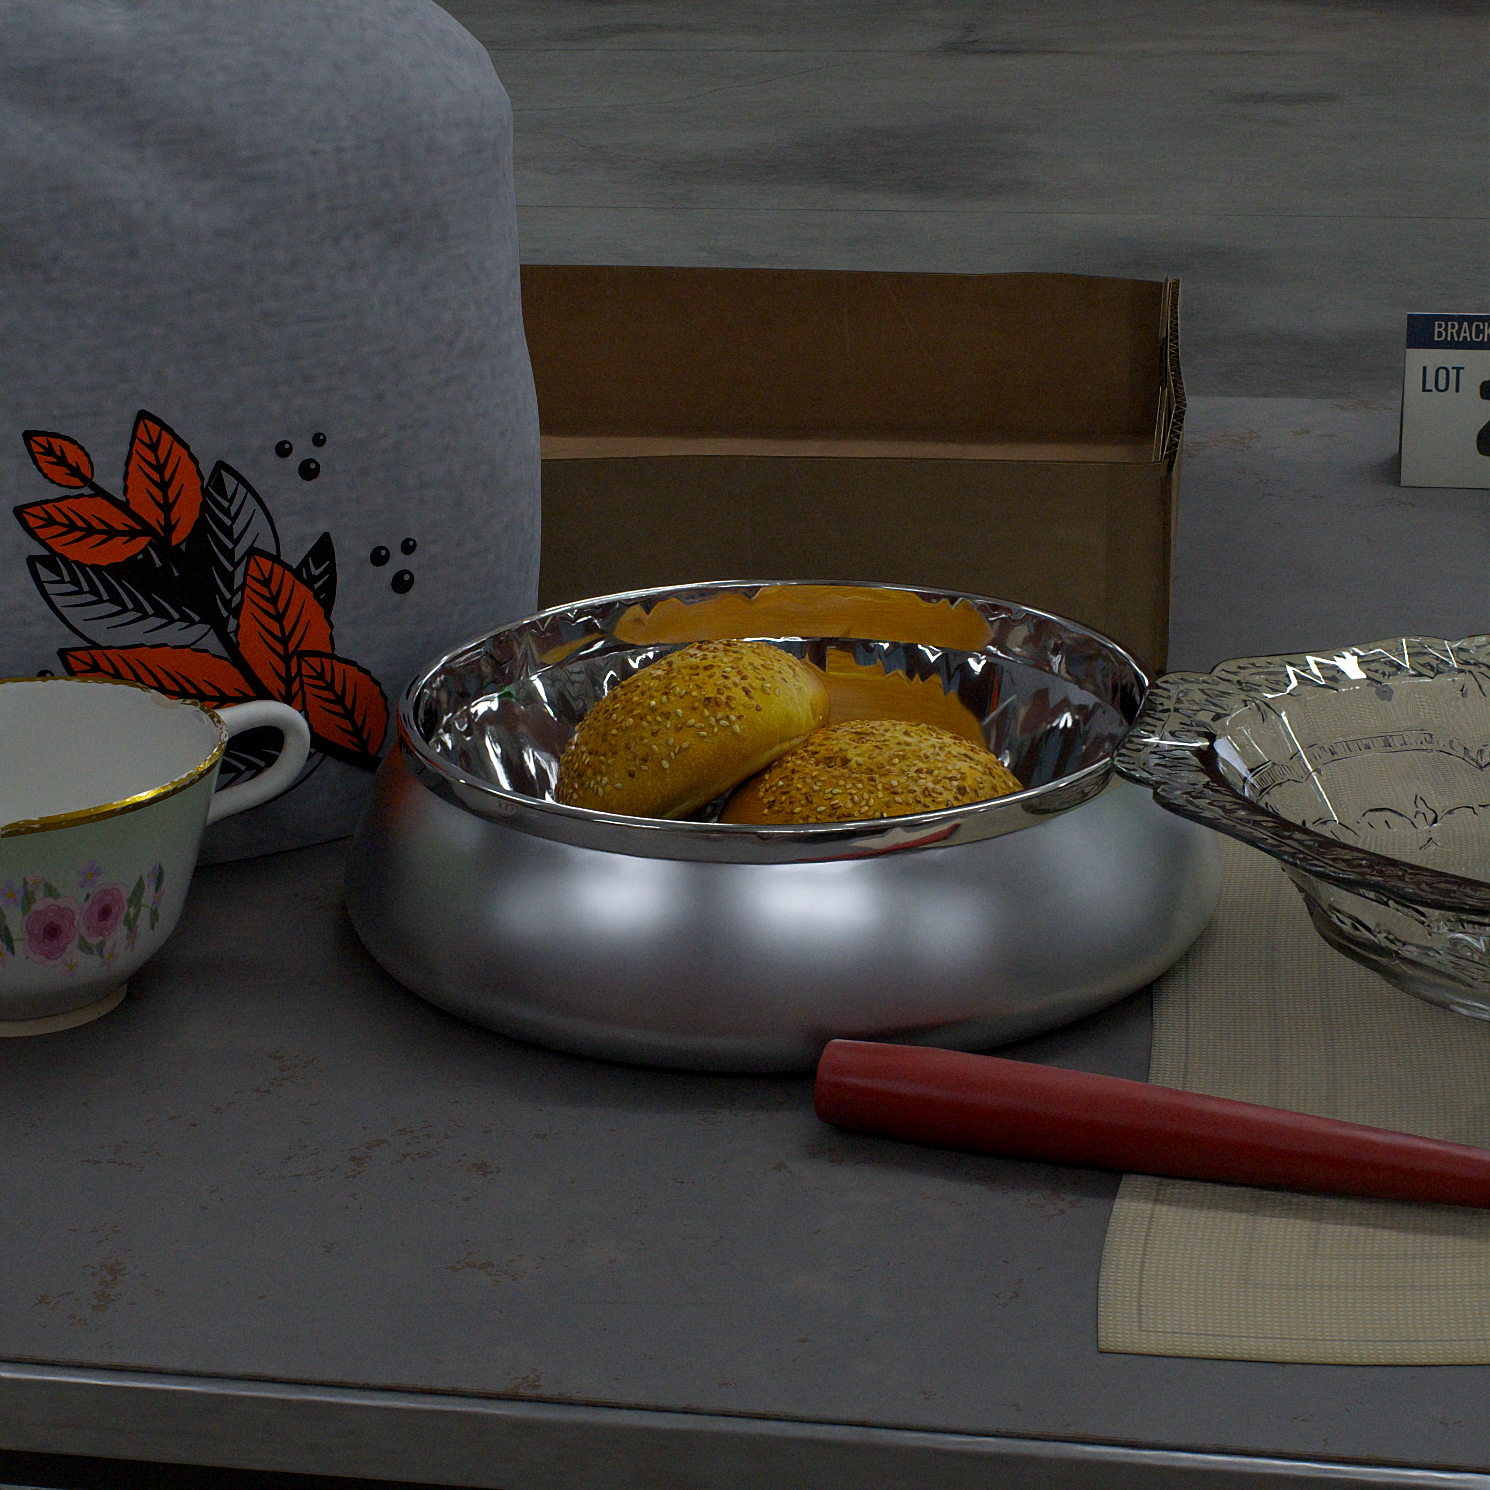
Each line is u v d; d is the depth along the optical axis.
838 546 0.932
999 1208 0.634
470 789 0.709
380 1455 0.579
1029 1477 0.557
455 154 0.794
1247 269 5.031
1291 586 1.013
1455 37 7.391
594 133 6.366
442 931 0.710
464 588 0.820
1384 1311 0.593
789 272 1.176
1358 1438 0.554
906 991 0.681
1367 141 6.106
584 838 0.690
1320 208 5.489
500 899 0.700
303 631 0.793
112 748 0.759
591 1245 0.623
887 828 0.681
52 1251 0.625
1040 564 0.925
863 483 0.924
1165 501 0.915
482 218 0.806
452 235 0.796
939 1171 0.649
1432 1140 0.626
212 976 0.747
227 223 0.759
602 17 8.012
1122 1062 0.695
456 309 0.799
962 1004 0.684
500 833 0.705
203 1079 0.696
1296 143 6.100
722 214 5.543
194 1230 0.632
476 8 8.226
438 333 0.795
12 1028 0.717
